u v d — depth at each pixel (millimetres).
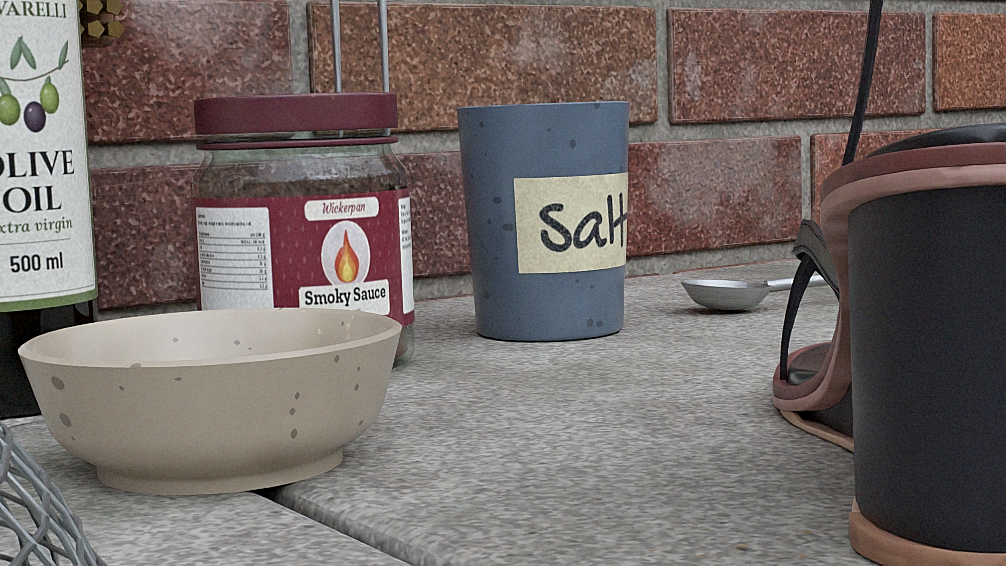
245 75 681
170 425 345
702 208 846
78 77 479
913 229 262
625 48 805
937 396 268
